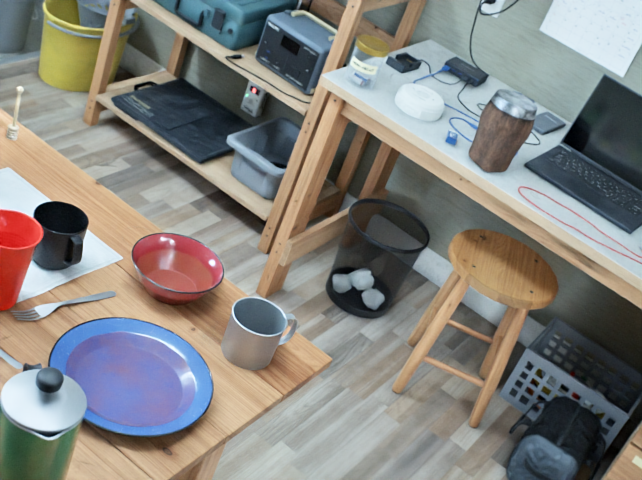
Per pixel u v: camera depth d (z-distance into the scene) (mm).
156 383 1523
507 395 3034
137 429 1416
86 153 3355
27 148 1906
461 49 3124
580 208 2526
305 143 3010
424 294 3355
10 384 1185
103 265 1705
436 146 2535
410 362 2845
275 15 3037
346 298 3183
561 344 3147
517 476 2730
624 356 3141
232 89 3667
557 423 2740
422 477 2663
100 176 3275
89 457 1372
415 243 3157
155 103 3458
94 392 1467
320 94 2927
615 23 2835
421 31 3180
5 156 1862
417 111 2614
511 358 3229
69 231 1687
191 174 3467
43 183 1834
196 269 1750
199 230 3219
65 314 1580
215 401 1537
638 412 3160
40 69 3630
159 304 1674
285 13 3068
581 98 2963
